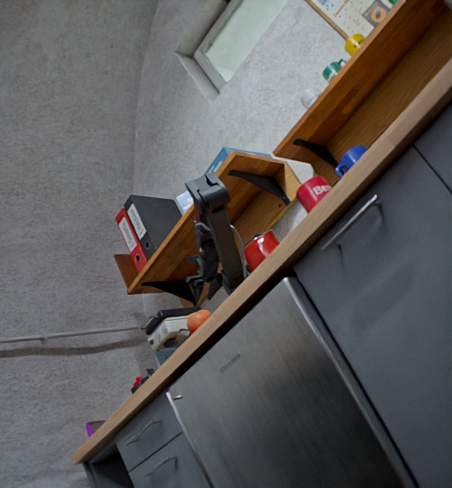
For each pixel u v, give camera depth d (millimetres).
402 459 964
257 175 1875
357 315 1058
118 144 2592
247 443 1228
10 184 2196
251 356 1223
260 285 1205
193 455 1435
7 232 2166
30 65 2204
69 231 2380
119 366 2381
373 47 1437
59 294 2284
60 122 2359
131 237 2177
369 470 976
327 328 1118
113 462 1976
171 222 2232
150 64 2584
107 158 2547
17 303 2123
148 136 2582
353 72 1498
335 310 1099
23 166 2240
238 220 2081
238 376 1253
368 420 990
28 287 2185
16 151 2213
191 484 1441
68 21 2279
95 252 2475
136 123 2662
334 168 1742
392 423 986
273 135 1987
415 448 943
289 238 1144
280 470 1149
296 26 1895
